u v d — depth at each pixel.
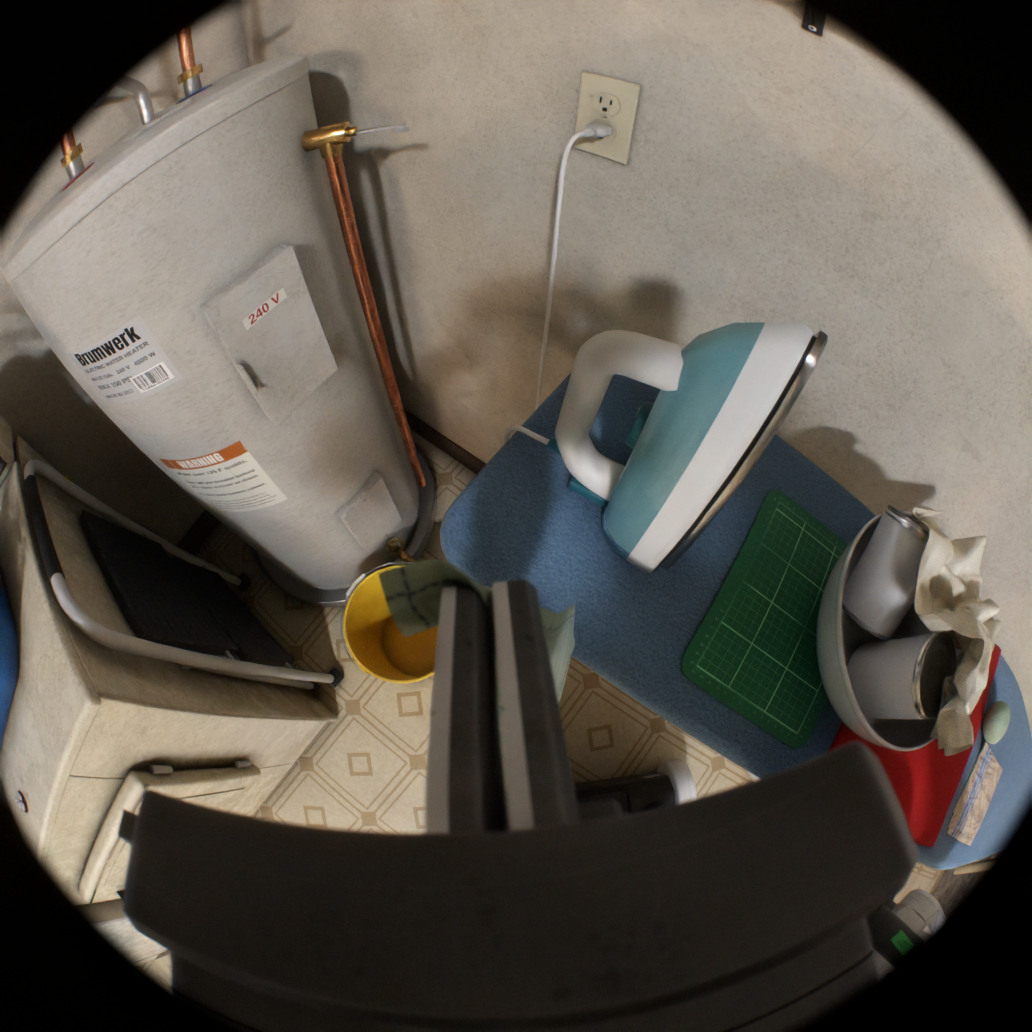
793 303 0.429
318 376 0.618
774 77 0.215
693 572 0.444
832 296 0.384
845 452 0.527
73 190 0.173
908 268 0.284
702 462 0.299
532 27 0.290
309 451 0.736
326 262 0.552
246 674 0.790
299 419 0.667
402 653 1.225
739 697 0.392
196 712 0.517
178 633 0.607
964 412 0.334
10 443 0.405
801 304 0.422
